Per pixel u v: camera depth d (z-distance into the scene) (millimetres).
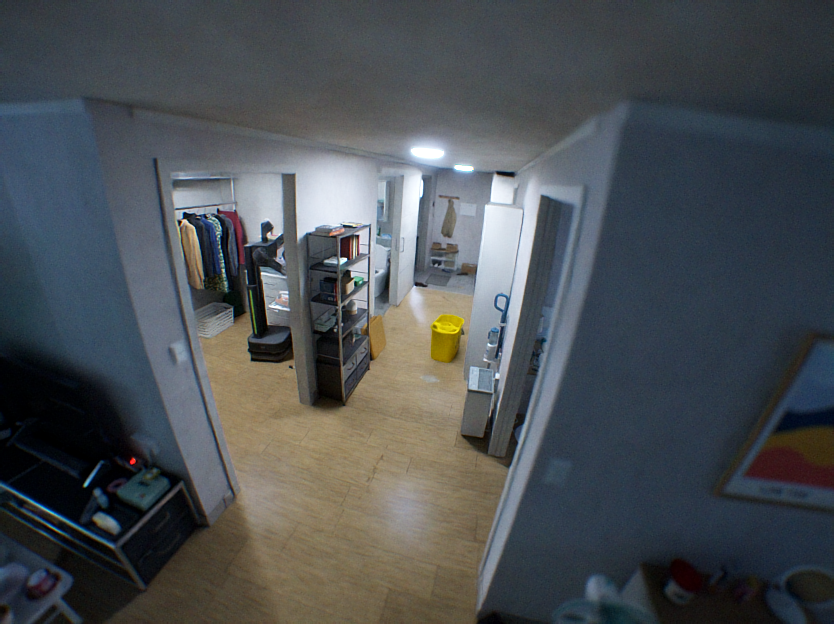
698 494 909
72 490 1350
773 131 560
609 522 1021
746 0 255
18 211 1136
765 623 852
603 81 531
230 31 436
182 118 1207
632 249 718
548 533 1096
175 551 1482
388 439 2535
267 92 821
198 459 1559
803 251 632
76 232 1092
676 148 627
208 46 493
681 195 656
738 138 586
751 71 385
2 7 344
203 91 807
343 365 2761
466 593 1503
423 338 4262
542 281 1926
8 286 1342
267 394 2860
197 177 3189
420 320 4778
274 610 1337
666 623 863
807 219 609
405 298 5551
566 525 1064
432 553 1694
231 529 1668
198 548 1538
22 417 1539
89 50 497
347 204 3005
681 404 820
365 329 3578
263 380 3047
